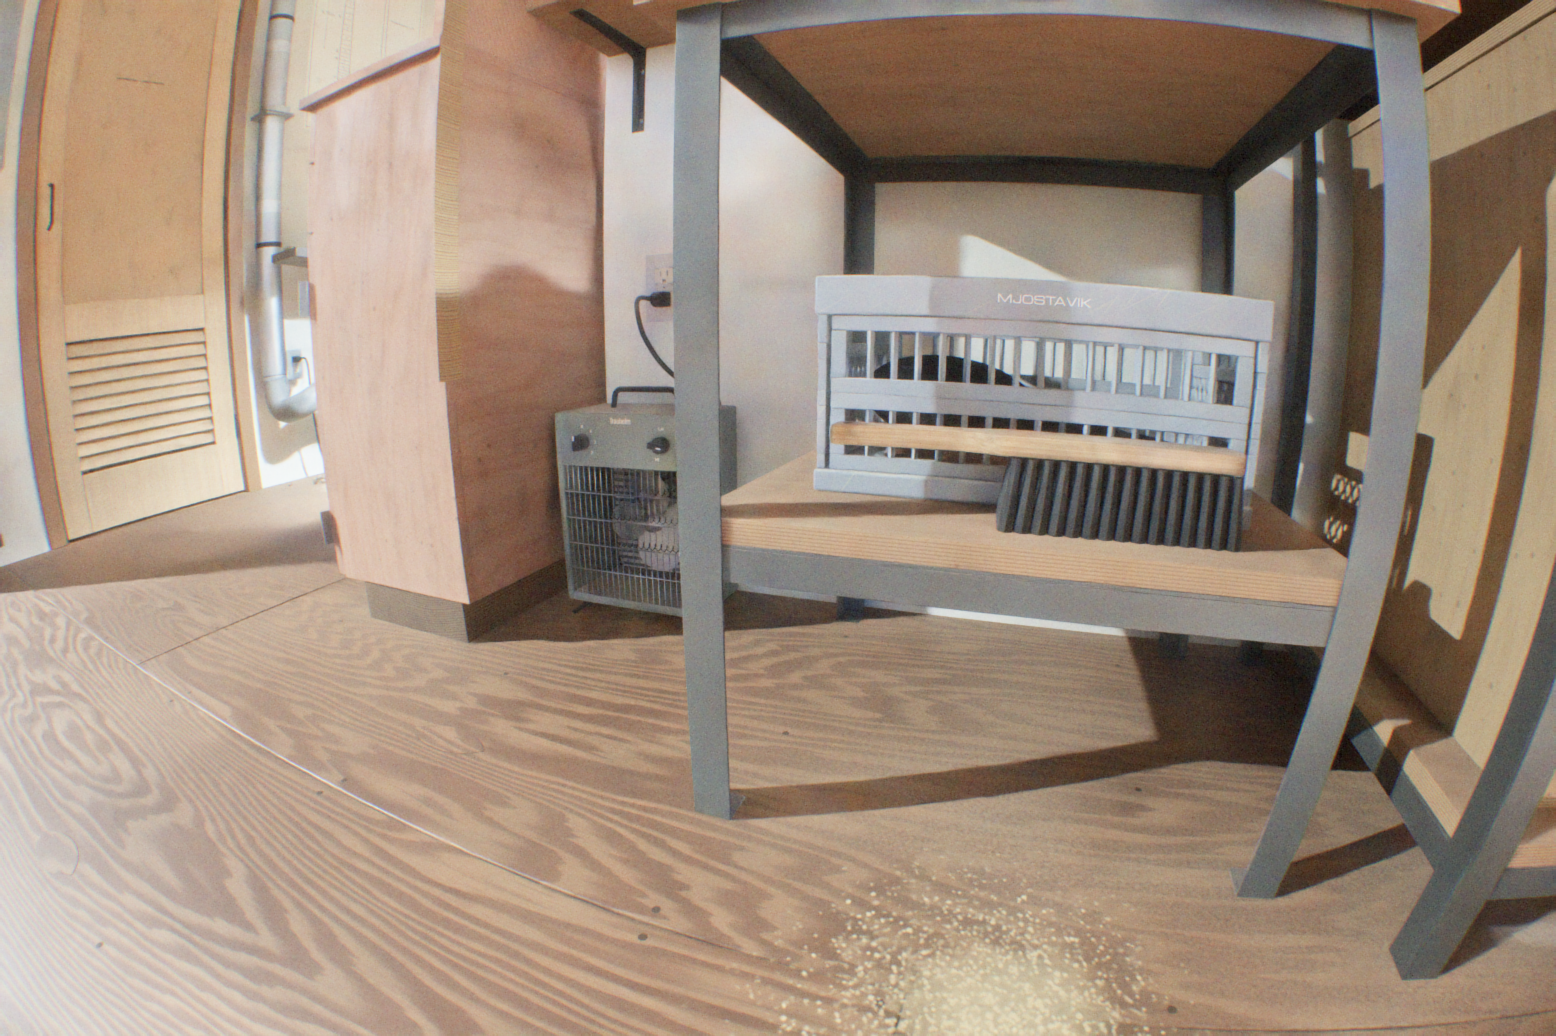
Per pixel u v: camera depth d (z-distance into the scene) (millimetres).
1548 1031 238
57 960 309
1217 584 433
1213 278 812
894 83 600
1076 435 508
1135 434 539
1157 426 530
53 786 507
